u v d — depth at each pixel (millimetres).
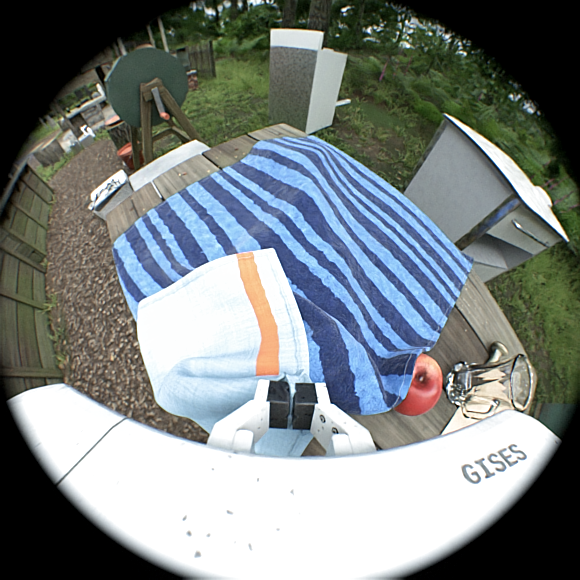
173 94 653
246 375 135
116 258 217
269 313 166
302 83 1115
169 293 194
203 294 190
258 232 221
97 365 737
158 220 244
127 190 1124
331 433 60
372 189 306
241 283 176
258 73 2770
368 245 255
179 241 233
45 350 607
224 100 2072
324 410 66
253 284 173
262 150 278
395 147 1812
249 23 2927
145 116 619
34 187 863
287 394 75
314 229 224
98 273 936
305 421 72
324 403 70
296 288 199
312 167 250
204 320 193
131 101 519
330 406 68
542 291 1209
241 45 3441
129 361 785
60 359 671
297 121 1509
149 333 183
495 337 230
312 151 265
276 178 259
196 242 234
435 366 152
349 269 219
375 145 1741
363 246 251
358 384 144
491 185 276
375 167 1538
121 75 372
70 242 994
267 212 247
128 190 1134
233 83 2329
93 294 882
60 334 739
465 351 217
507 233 311
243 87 2310
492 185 273
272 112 1537
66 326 769
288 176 246
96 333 802
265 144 283
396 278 241
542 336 1085
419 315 225
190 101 2132
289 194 234
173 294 195
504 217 260
